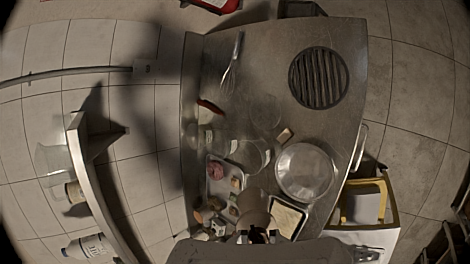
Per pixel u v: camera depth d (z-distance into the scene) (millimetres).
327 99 380
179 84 686
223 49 616
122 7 379
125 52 457
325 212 425
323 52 378
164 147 693
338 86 369
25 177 159
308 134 446
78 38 289
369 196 731
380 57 800
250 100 566
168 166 727
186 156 776
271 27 465
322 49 365
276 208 498
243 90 580
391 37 691
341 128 379
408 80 676
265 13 1032
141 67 492
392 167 829
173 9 548
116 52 429
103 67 395
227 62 612
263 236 195
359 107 339
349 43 323
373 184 786
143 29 479
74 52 295
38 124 225
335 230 518
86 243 252
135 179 596
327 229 547
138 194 614
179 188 802
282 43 453
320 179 431
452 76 346
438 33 344
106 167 483
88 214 405
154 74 540
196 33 650
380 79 838
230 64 565
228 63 609
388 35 703
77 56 310
